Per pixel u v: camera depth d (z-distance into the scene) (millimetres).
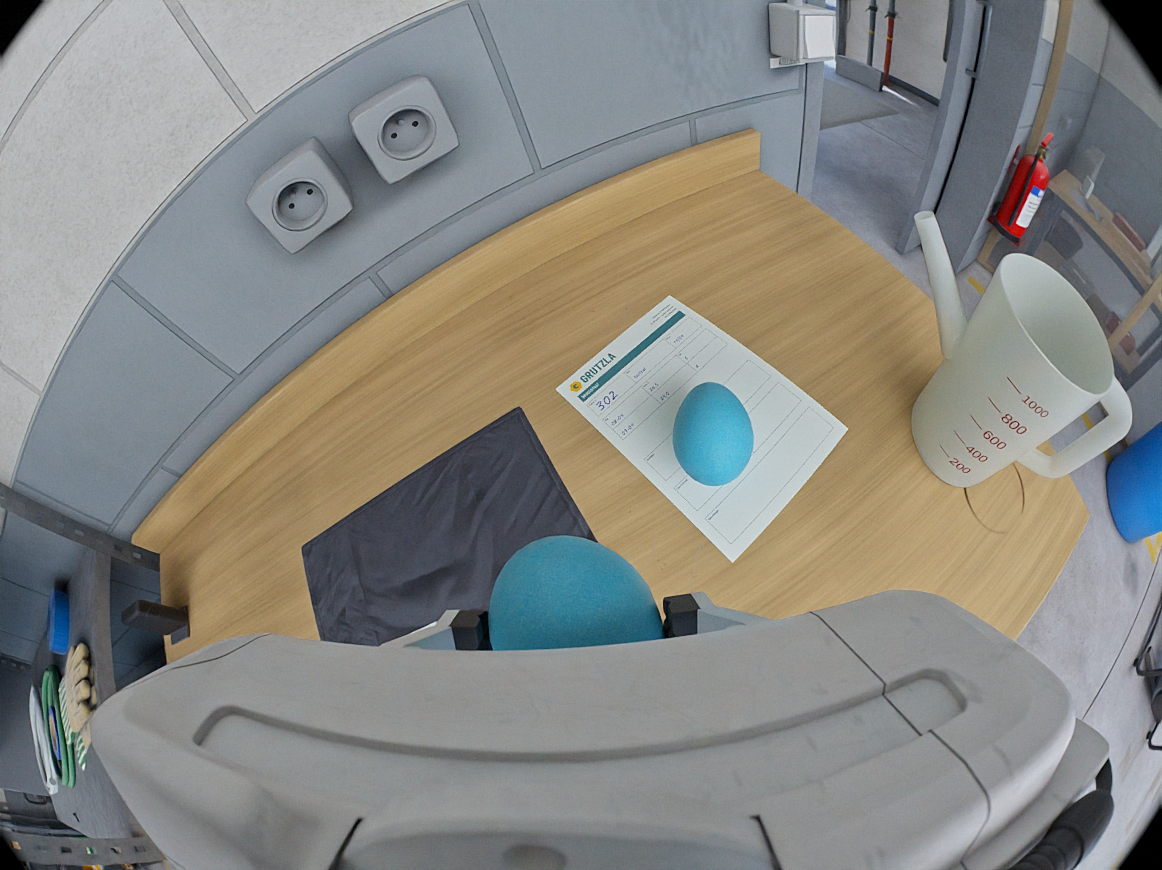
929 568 235
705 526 297
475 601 315
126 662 637
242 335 343
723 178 450
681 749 55
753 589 270
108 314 221
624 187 412
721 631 90
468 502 353
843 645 70
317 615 343
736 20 276
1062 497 203
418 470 380
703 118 383
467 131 307
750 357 344
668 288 398
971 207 961
